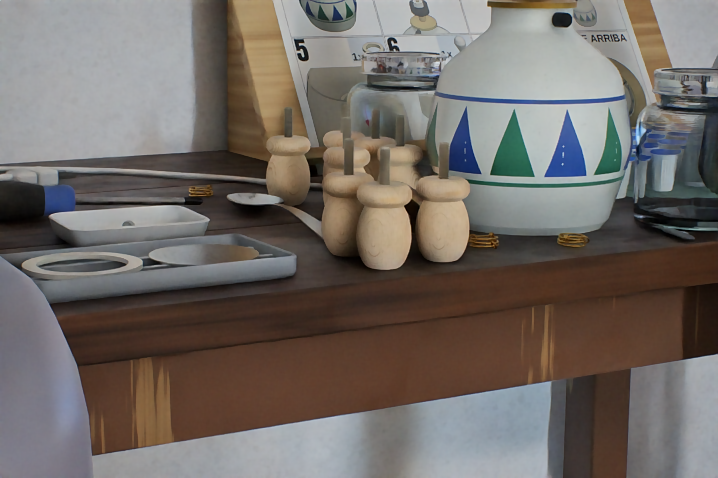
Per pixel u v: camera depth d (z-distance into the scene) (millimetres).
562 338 1118
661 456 1991
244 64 1450
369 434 1757
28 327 259
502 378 1096
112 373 943
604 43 1653
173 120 1570
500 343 1090
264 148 1519
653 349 1164
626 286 1075
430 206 1018
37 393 252
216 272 946
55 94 1503
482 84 1113
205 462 1655
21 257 974
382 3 1537
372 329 1033
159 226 1069
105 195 1298
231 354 982
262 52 1452
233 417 991
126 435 954
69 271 960
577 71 1110
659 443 1985
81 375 933
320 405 1022
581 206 1126
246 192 1321
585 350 1130
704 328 1187
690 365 1991
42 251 982
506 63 1112
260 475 1692
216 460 1661
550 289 1041
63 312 878
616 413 1820
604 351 1140
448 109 1135
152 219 1141
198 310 910
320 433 1723
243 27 1453
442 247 1017
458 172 1131
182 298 916
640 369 1949
